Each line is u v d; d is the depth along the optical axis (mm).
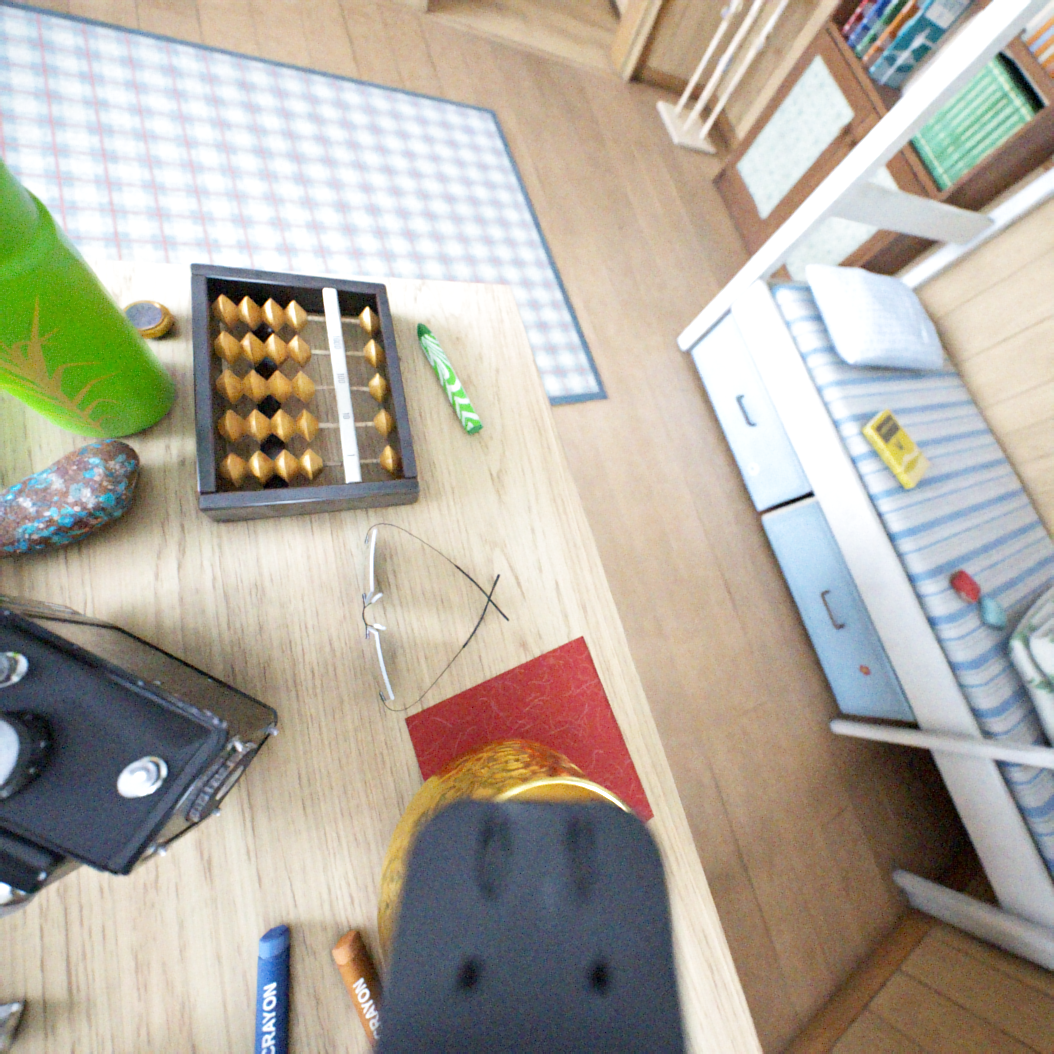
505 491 382
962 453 1432
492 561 357
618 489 1365
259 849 250
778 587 1492
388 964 64
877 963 1157
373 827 273
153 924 226
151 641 261
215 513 274
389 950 65
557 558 381
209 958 230
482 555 356
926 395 1464
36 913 213
